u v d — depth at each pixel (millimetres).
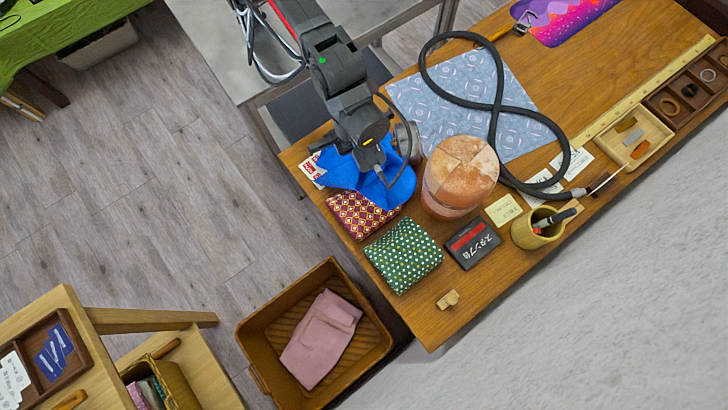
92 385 700
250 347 1280
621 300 401
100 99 1807
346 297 1512
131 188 1666
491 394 426
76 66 1802
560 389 328
